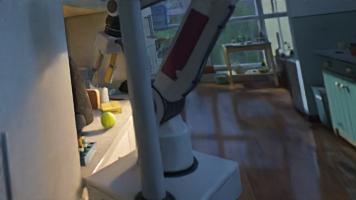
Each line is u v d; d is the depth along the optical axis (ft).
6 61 1.755
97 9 5.594
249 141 8.785
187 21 2.102
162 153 2.255
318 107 9.395
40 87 2.080
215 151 8.386
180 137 2.269
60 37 2.508
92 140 3.348
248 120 10.553
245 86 15.694
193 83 2.164
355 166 6.769
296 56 10.078
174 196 1.949
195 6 2.049
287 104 11.841
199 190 1.985
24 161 1.780
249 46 15.535
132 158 2.598
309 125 9.453
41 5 2.270
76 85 3.936
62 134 2.289
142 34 1.945
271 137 8.883
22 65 1.908
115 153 3.468
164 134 2.279
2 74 1.702
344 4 9.465
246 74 15.598
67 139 2.356
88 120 3.927
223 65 18.300
